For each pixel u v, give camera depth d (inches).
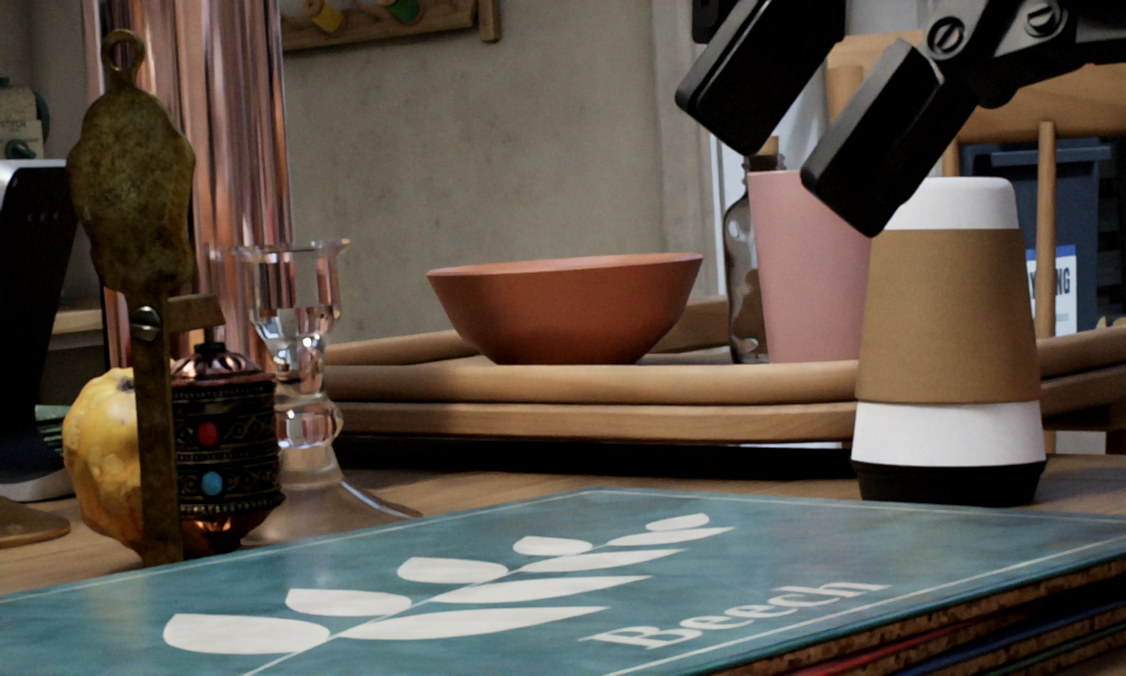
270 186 36.12
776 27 22.96
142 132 26.53
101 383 29.69
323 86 119.29
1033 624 20.82
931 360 31.13
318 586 22.56
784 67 23.31
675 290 41.90
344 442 45.50
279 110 36.44
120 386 29.44
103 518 29.48
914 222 31.42
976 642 20.21
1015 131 55.71
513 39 110.94
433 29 112.51
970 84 21.84
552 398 37.78
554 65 109.48
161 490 26.95
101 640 20.36
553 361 41.85
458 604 21.07
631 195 107.27
